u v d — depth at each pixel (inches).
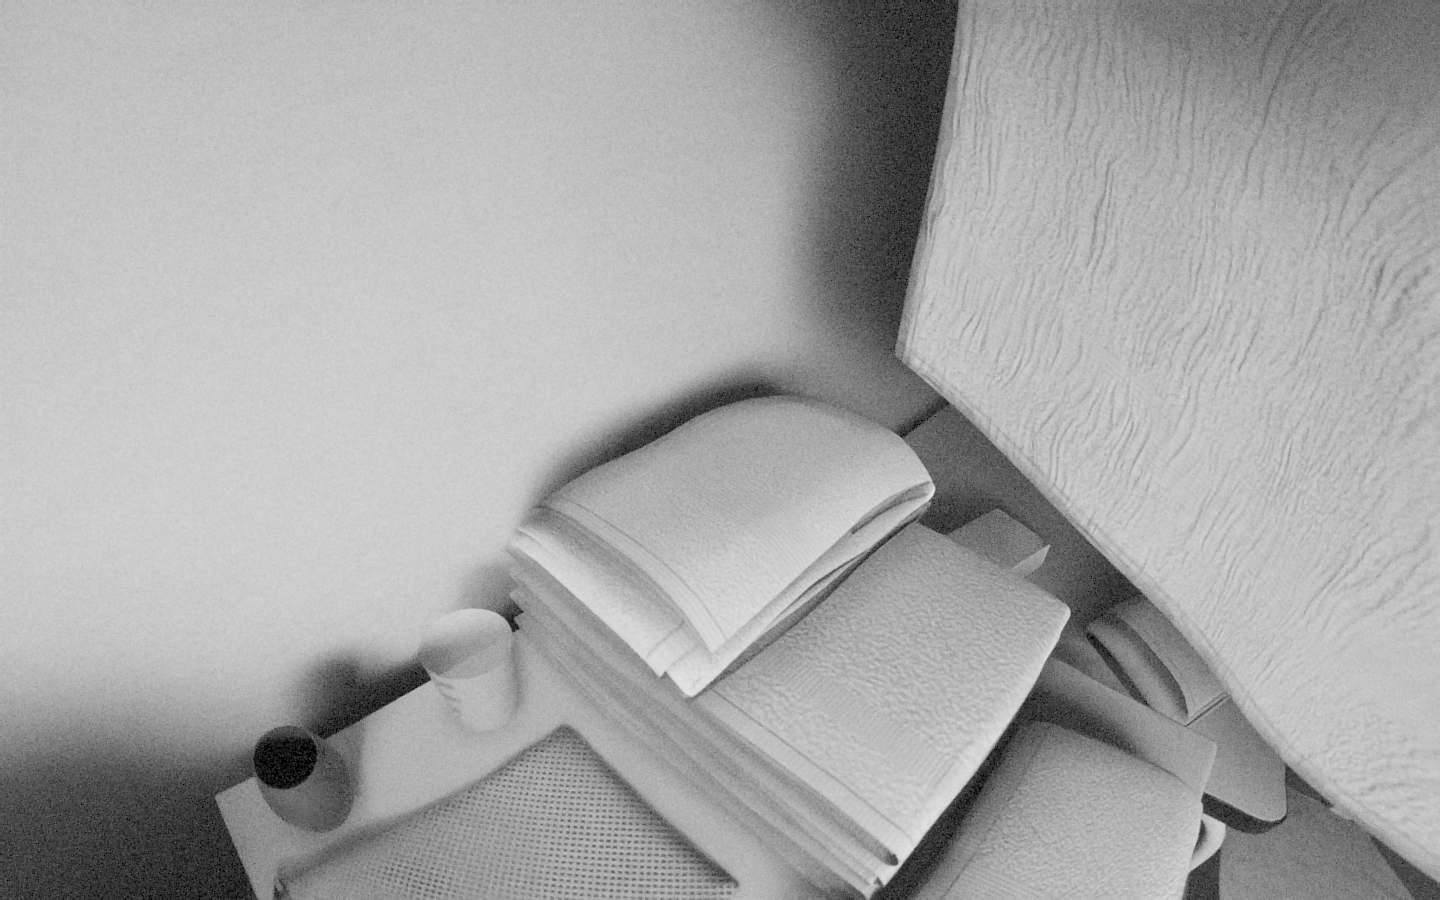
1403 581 7.36
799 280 27.47
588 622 16.51
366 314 14.60
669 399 24.26
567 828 14.16
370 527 16.85
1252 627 10.27
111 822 11.82
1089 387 12.68
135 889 12.90
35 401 8.43
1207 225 9.37
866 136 27.02
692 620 13.15
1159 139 9.54
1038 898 10.23
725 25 18.88
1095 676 23.23
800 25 21.26
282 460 14.20
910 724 12.86
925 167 32.02
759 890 12.99
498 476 19.67
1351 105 6.47
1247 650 10.40
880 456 17.96
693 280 22.71
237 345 12.34
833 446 18.13
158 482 11.61
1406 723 7.79
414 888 11.73
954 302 14.93
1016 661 14.28
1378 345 6.97
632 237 19.91
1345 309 7.27
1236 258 9.06
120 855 12.27
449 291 16.08
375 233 13.95
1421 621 7.34
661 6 16.87
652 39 17.22
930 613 15.73
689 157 20.25
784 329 28.06
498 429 19.00
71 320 8.55
